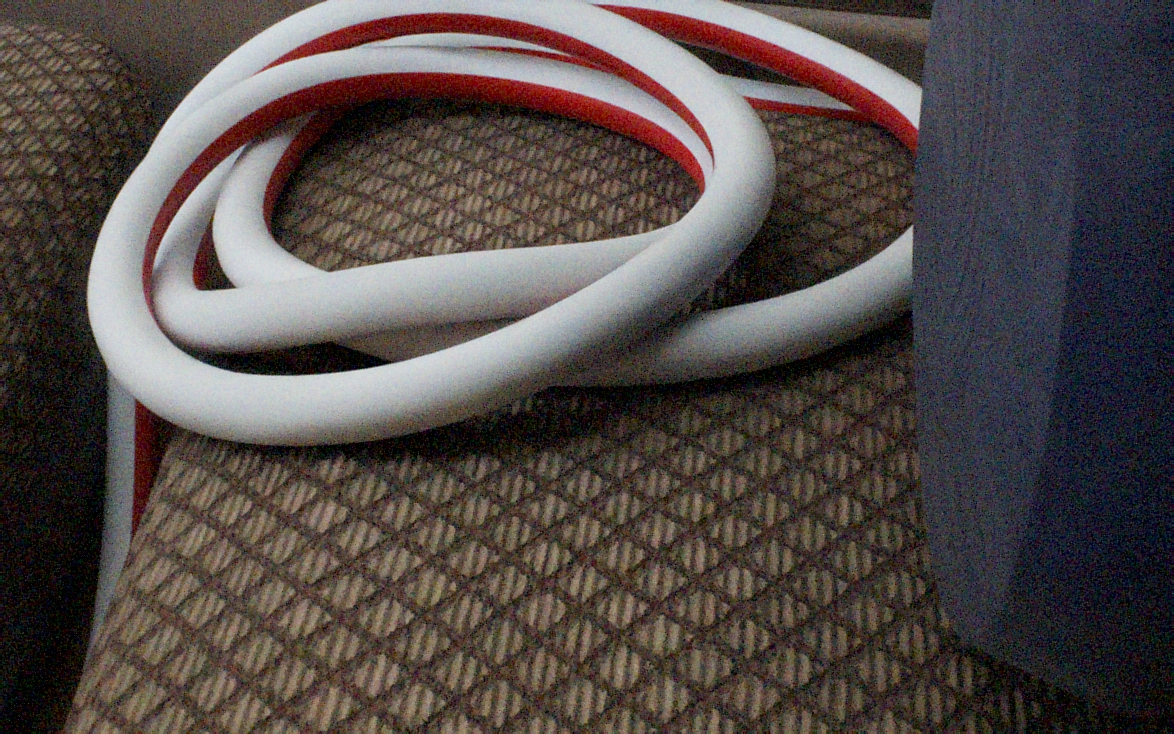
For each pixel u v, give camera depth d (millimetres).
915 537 272
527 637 255
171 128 397
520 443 294
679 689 245
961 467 217
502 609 260
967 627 224
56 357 381
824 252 347
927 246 252
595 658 250
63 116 426
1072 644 199
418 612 260
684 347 299
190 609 269
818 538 272
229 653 258
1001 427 196
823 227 356
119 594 294
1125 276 169
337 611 261
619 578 265
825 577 264
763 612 258
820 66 408
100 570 389
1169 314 168
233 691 250
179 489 302
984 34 208
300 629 259
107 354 322
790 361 308
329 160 396
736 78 437
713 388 306
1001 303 194
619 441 294
